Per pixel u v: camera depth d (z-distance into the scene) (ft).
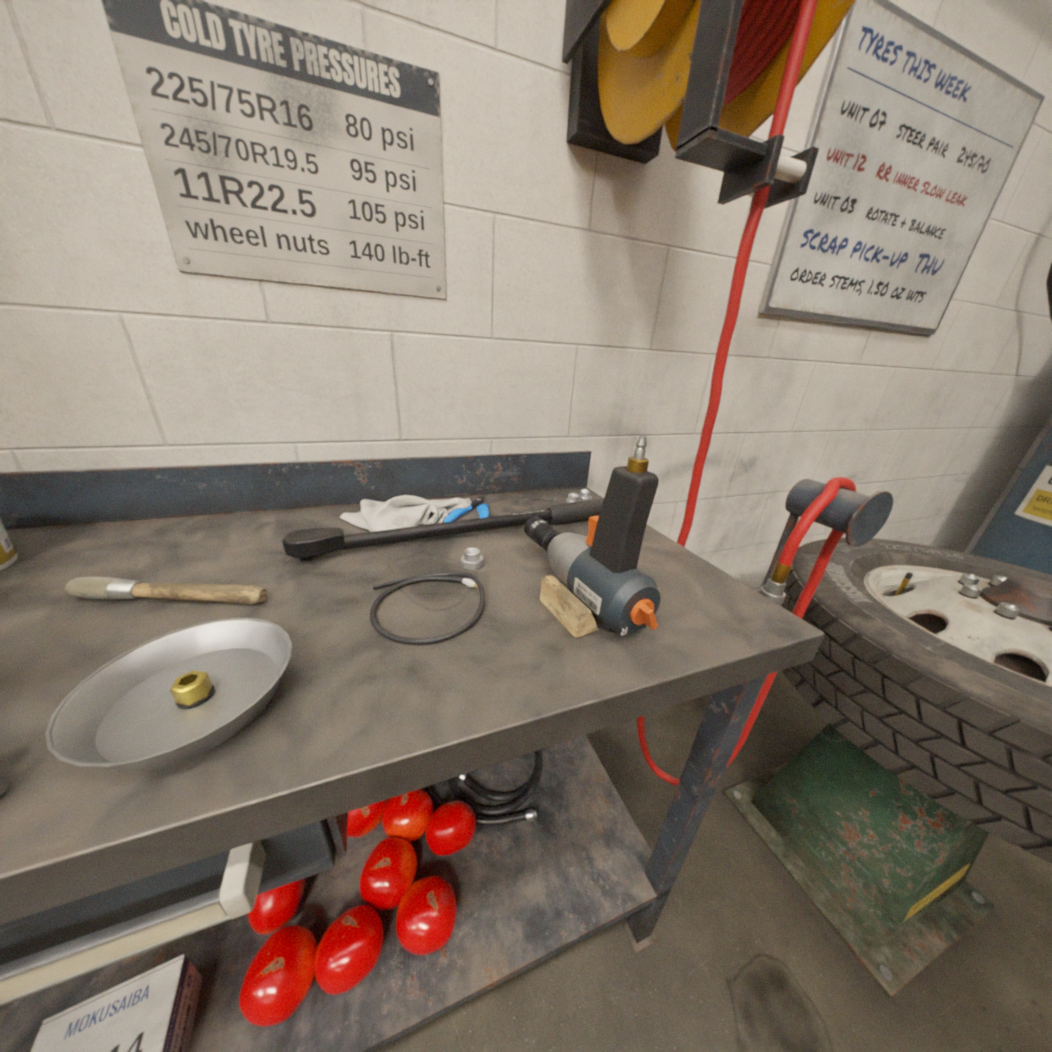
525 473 2.855
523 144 2.158
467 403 2.654
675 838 2.212
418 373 2.465
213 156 1.766
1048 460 4.627
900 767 2.021
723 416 3.511
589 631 1.404
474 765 1.055
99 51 1.550
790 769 3.349
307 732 0.996
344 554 1.881
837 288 3.290
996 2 2.769
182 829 0.799
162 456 2.181
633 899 2.439
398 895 2.256
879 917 2.763
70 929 0.927
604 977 2.622
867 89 2.658
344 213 2.007
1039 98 3.195
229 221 1.872
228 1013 1.946
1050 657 1.993
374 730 1.010
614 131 1.907
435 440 2.684
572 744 3.411
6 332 1.780
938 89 2.843
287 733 0.991
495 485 2.810
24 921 0.871
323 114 1.831
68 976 0.817
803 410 3.844
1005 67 3.016
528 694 1.144
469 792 2.993
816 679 2.382
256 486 2.264
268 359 2.164
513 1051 2.324
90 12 1.506
